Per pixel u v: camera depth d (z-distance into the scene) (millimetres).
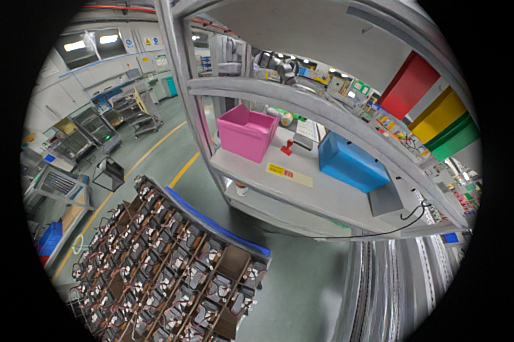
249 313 349
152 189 469
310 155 378
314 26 69
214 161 323
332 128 100
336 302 326
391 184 177
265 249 609
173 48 77
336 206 251
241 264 364
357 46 63
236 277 292
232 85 115
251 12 68
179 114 2054
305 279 523
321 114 102
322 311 302
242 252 403
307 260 634
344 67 153
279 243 749
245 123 447
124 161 1076
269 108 477
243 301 198
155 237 317
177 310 134
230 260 372
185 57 99
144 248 259
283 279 541
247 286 259
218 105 939
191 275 242
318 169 338
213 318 148
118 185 792
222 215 877
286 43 155
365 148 88
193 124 213
